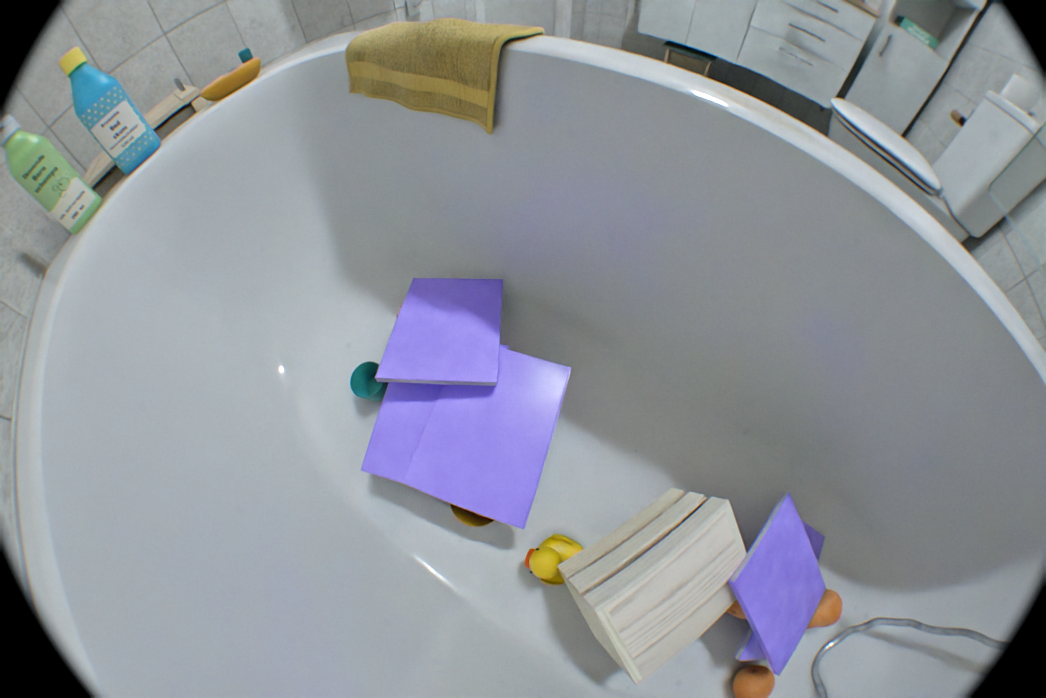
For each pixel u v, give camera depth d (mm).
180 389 283
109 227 210
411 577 348
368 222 592
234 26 468
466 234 562
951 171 452
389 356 426
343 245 582
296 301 536
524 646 317
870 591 289
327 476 422
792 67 1028
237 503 243
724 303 354
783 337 326
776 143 197
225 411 345
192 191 316
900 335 210
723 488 431
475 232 546
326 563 275
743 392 427
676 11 1156
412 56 305
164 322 303
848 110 583
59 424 89
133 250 253
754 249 280
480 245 563
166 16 287
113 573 69
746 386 417
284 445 408
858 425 314
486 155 404
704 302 373
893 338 219
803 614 264
